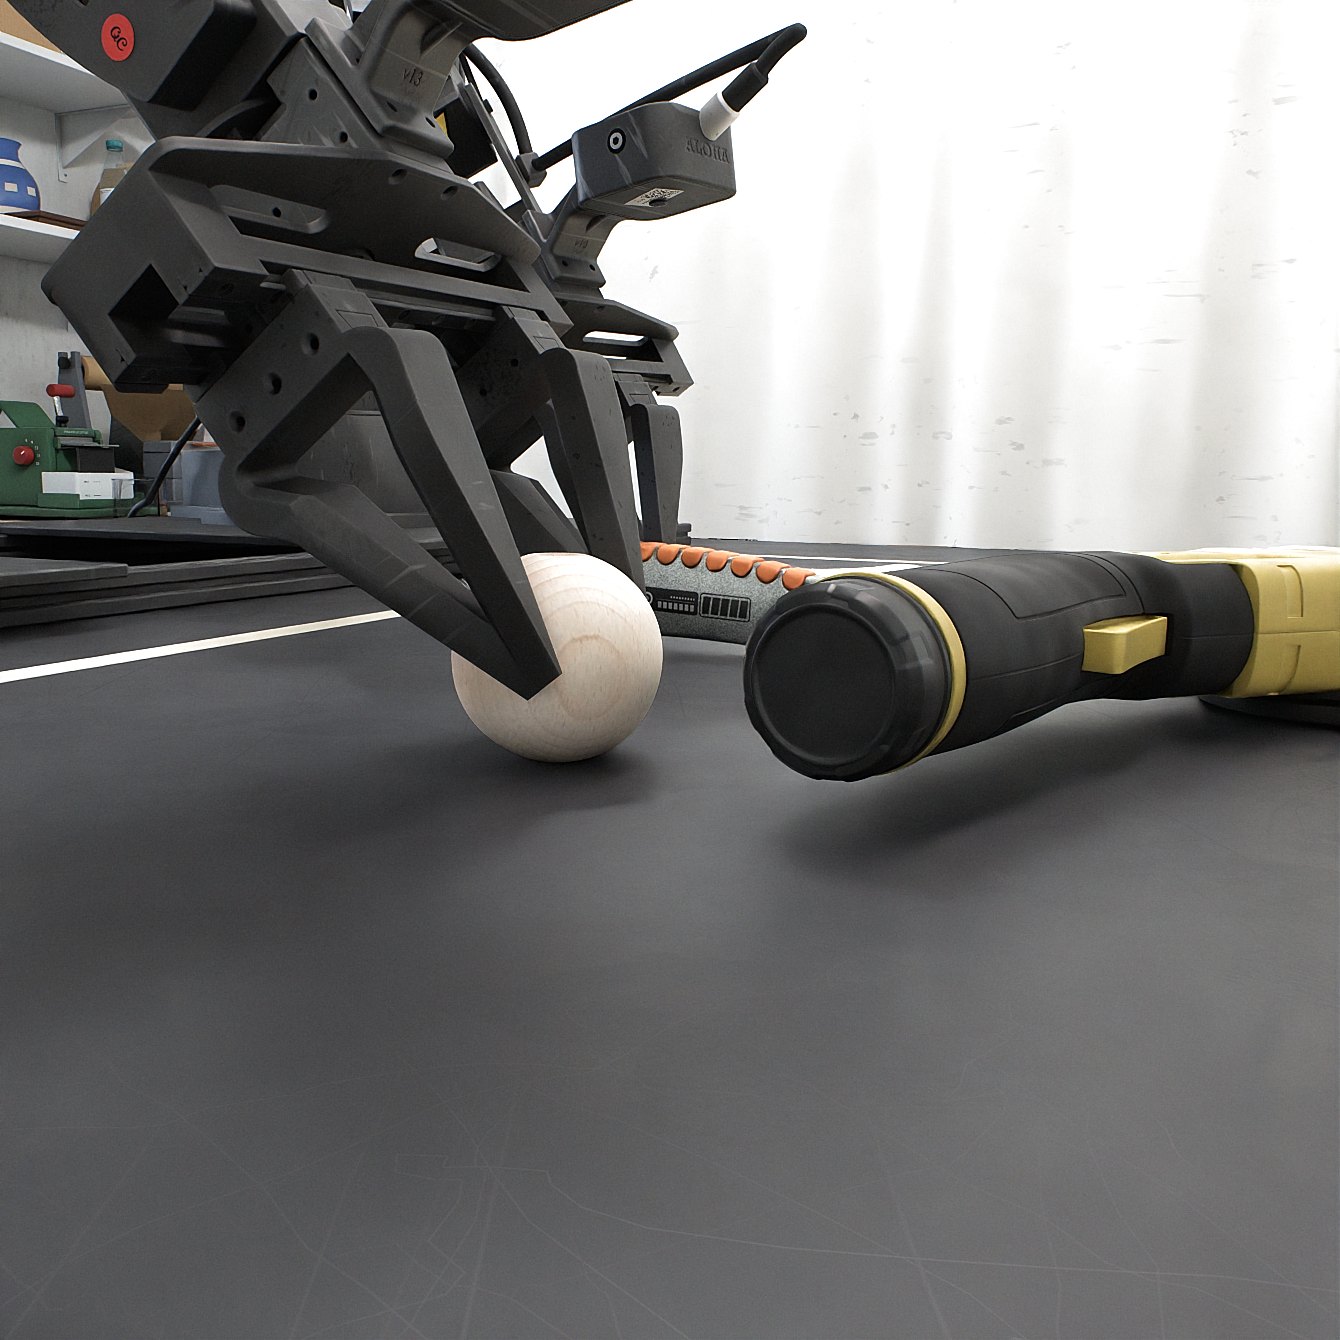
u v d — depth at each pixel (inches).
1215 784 11.14
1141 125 42.61
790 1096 5.49
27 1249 4.36
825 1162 4.97
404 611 10.41
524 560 11.39
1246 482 43.13
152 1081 5.56
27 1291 4.14
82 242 9.19
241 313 10.09
